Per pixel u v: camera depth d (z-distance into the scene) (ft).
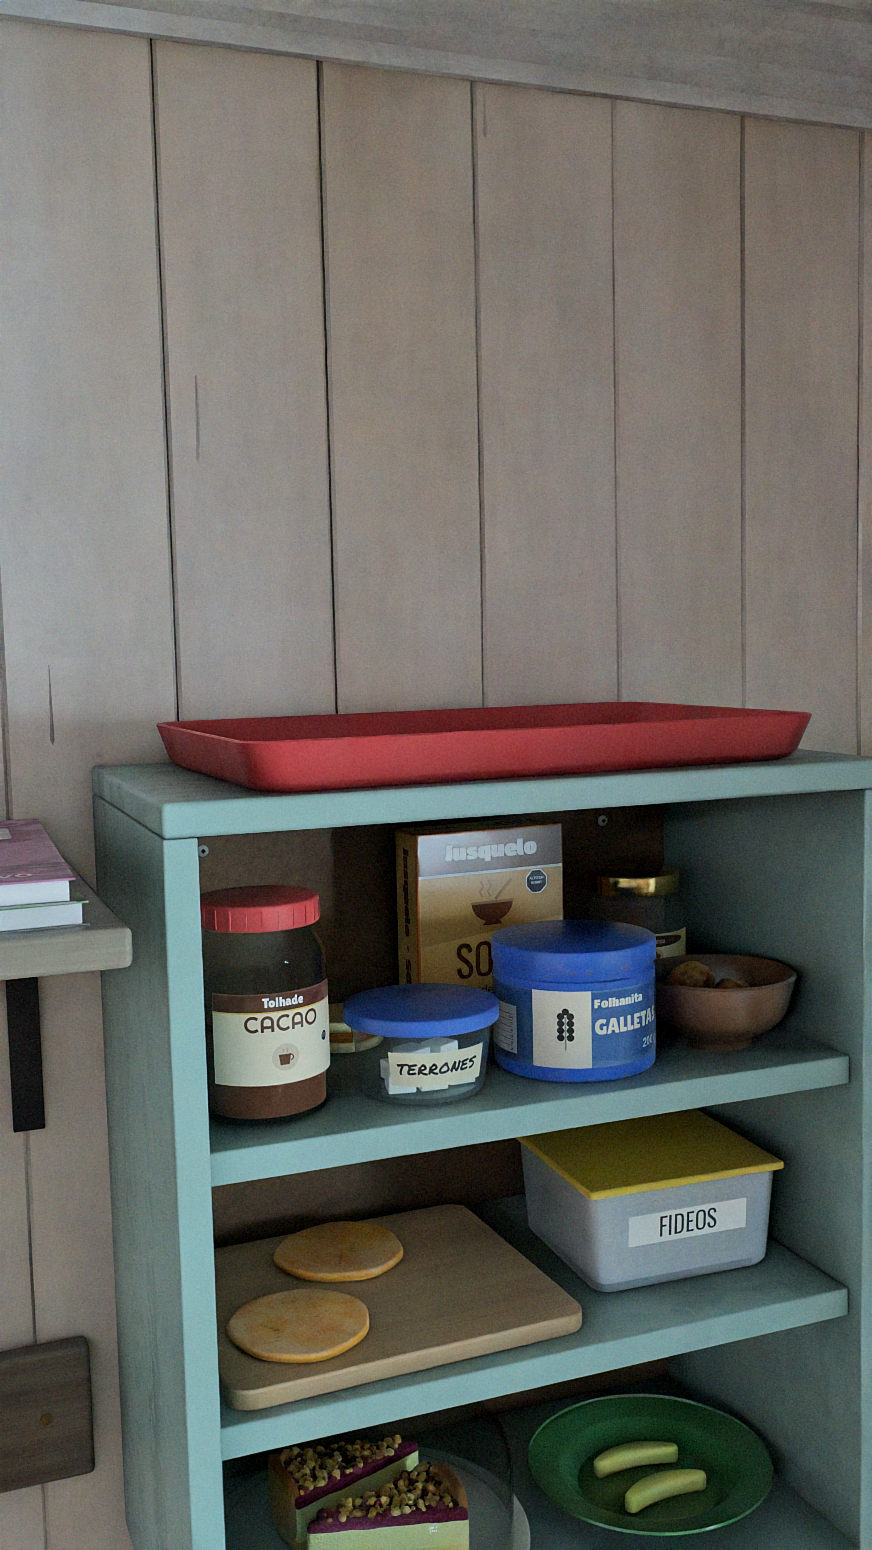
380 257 3.217
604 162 3.402
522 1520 3.041
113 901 2.870
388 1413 2.611
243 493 3.147
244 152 3.088
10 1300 3.103
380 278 3.221
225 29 3.022
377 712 3.247
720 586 3.610
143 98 3.002
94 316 3.001
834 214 3.647
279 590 3.195
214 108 3.057
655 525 3.529
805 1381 3.146
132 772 2.904
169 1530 2.660
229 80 3.064
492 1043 3.073
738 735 2.778
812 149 3.607
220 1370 2.620
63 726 3.045
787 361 3.630
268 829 2.399
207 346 3.093
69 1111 3.116
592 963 2.762
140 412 3.052
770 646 3.680
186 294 3.067
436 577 3.329
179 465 3.091
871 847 2.858
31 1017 3.054
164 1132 2.467
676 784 2.681
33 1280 3.129
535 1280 2.956
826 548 3.721
